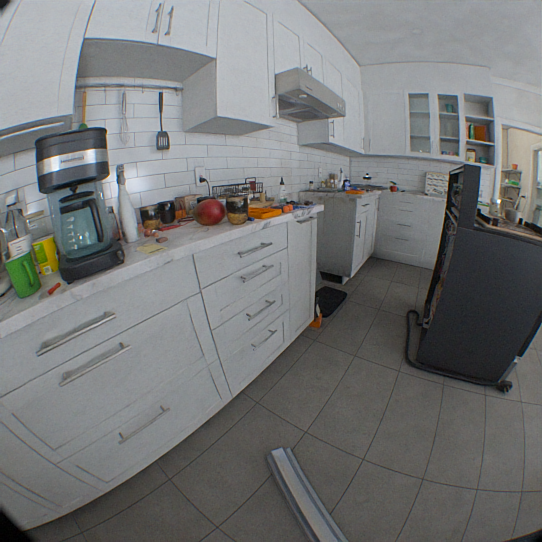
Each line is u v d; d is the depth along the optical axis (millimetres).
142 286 508
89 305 389
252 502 502
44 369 276
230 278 779
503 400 681
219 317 769
